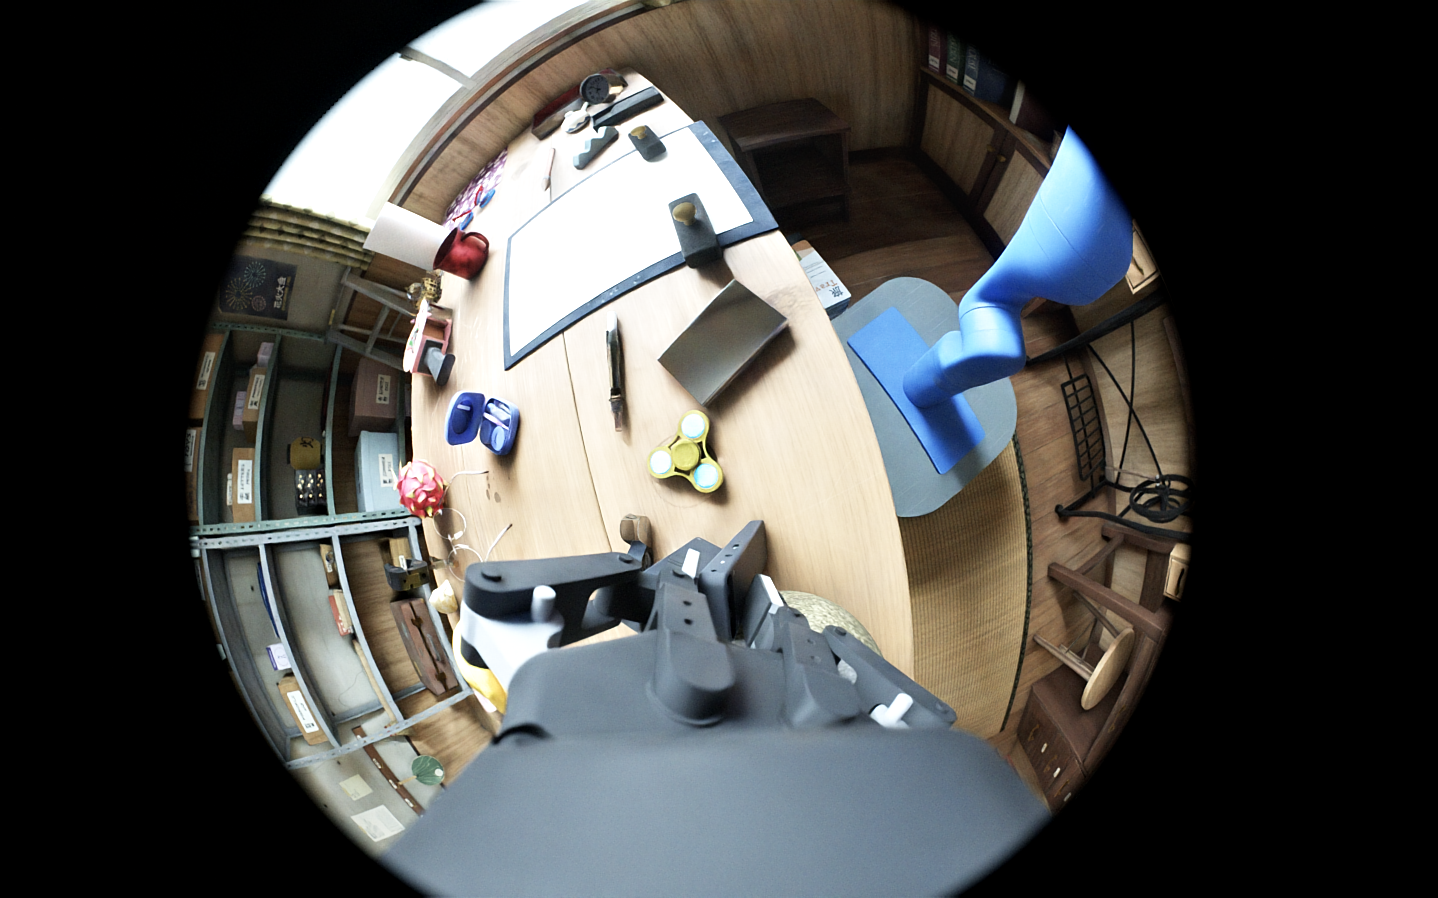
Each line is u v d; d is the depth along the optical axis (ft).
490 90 0.742
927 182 2.057
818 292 2.376
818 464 0.698
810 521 0.706
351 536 2.818
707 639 0.185
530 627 0.177
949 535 2.337
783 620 0.293
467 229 1.437
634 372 0.875
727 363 0.730
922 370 1.332
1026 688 1.595
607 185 0.922
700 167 0.773
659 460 0.808
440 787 1.922
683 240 0.731
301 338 1.610
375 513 2.695
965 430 1.527
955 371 0.981
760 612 0.358
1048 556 1.763
